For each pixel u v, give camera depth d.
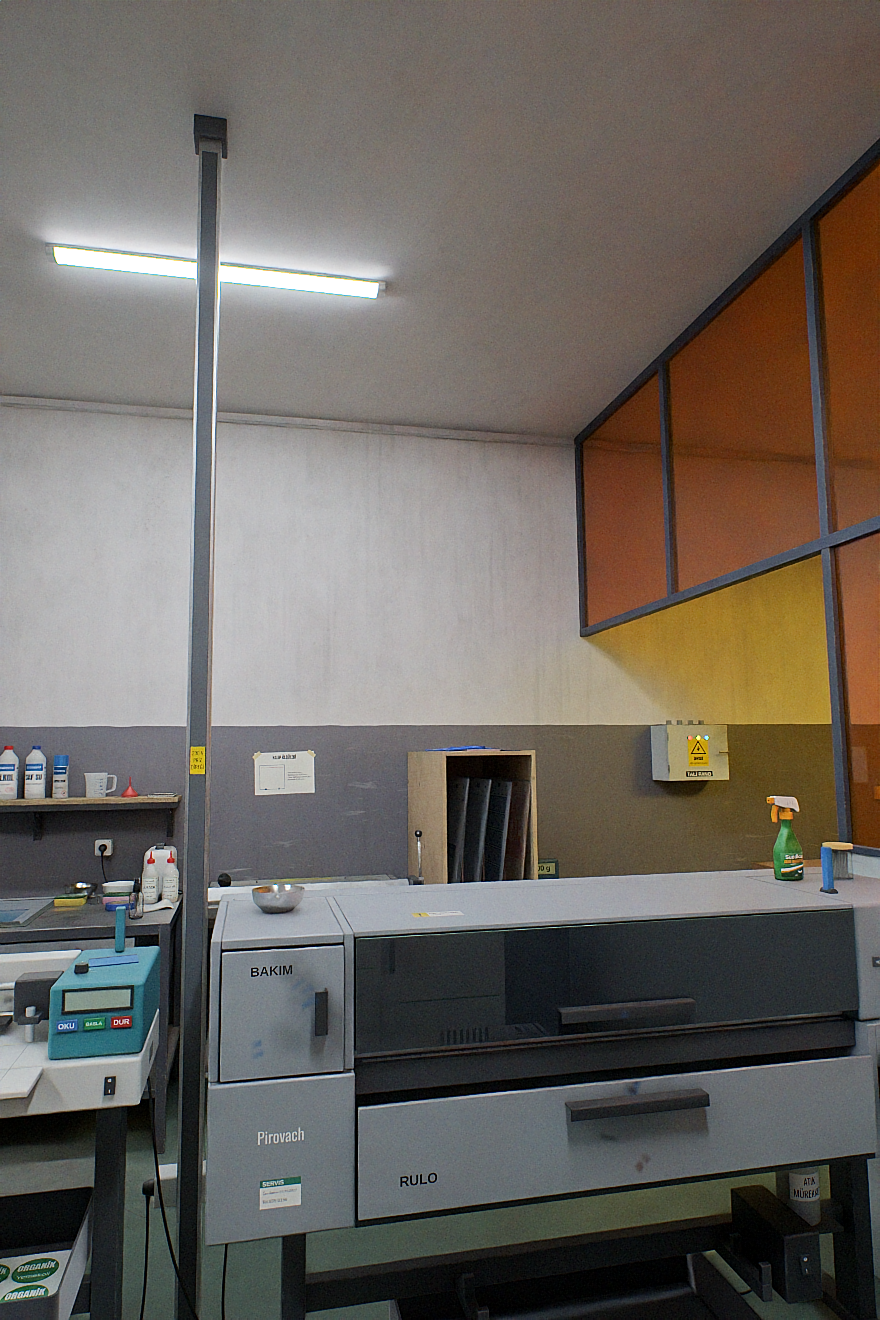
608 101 2.318
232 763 4.210
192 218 2.803
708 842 4.728
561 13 2.040
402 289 3.246
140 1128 3.421
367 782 4.347
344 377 3.999
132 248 2.965
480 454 4.677
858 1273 2.071
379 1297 1.861
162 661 4.188
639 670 4.748
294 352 3.745
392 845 4.340
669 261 3.079
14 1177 3.032
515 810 3.831
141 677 4.159
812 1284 1.853
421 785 4.007
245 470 4.381
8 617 4.055
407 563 4.518
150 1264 2.505
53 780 3.912
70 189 2.654
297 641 4.345
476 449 4.675
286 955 1.614
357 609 4.432
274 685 4.296
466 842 3.862
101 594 4.159
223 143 2.379
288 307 3.368
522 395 4.222
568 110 2.349
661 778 4.593
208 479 2.256
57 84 2.239
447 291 3.263
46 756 4.026
